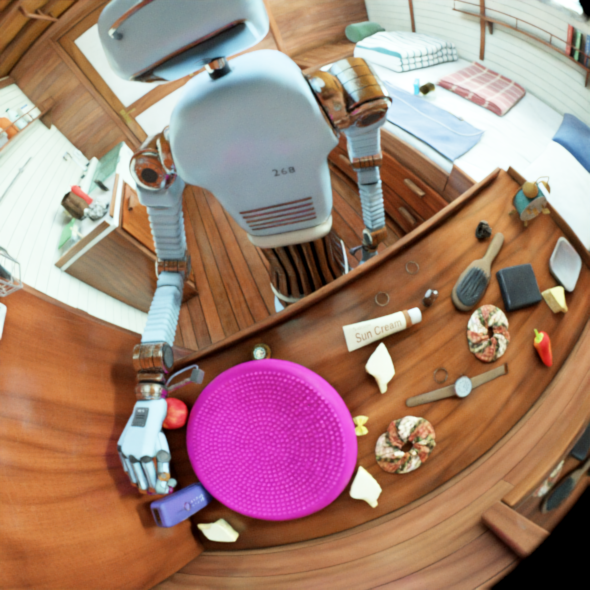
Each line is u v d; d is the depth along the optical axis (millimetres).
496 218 374
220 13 145
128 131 1831
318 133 296
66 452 231
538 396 162
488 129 632
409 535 122
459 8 604
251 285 1584
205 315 1606
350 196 1616
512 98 589
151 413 330
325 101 274
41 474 166
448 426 252
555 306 204
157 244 558
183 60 201
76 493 188
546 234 276
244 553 228
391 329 374
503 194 383
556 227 259
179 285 587
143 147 377
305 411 355
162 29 156
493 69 747
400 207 1098
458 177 630
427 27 1022
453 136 699
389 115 905
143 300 1555
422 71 1010
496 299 310
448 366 309
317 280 710
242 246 1782
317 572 124
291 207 455
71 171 1558
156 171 394
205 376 501
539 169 366
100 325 488
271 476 312
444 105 808
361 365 389
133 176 408
